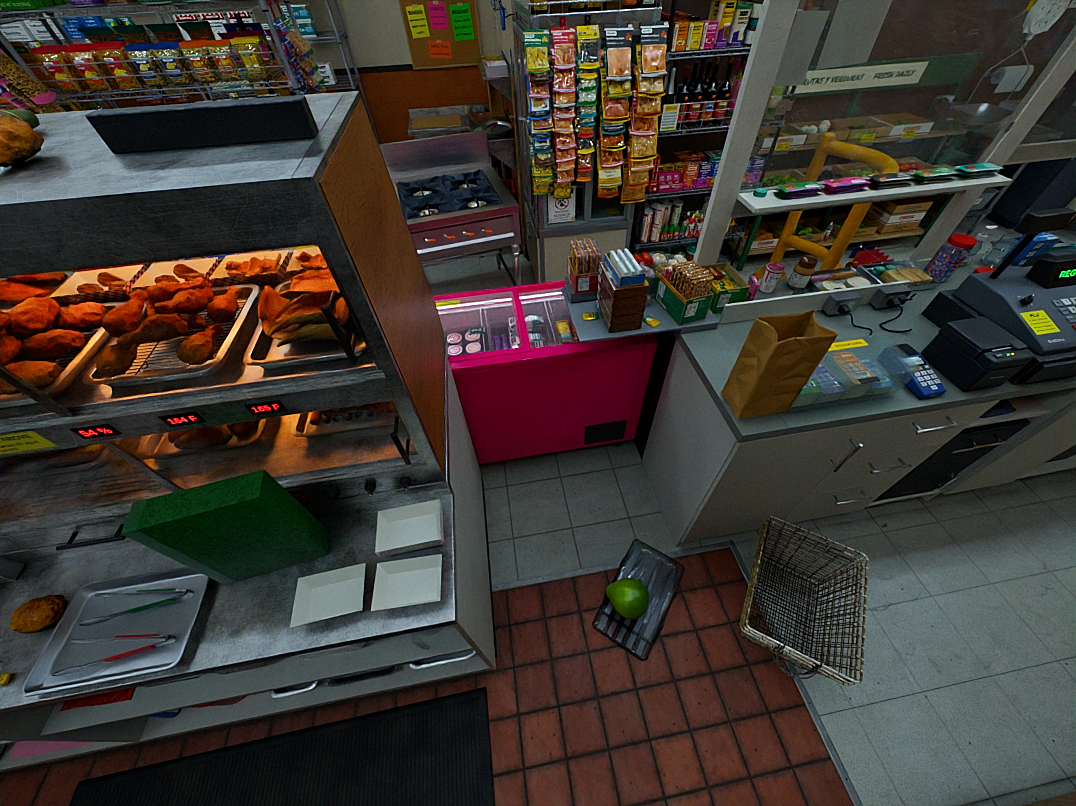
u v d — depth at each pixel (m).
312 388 0.810
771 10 1.094
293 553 1.033
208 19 3.053
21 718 1.141
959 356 1.315
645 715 1.560
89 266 0.579
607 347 1.711
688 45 2.268
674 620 1.772
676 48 2.268
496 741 1.522
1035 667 1.627
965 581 1.844
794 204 1.398
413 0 3.403
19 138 0.578
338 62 3.618
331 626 0.976
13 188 0.534
